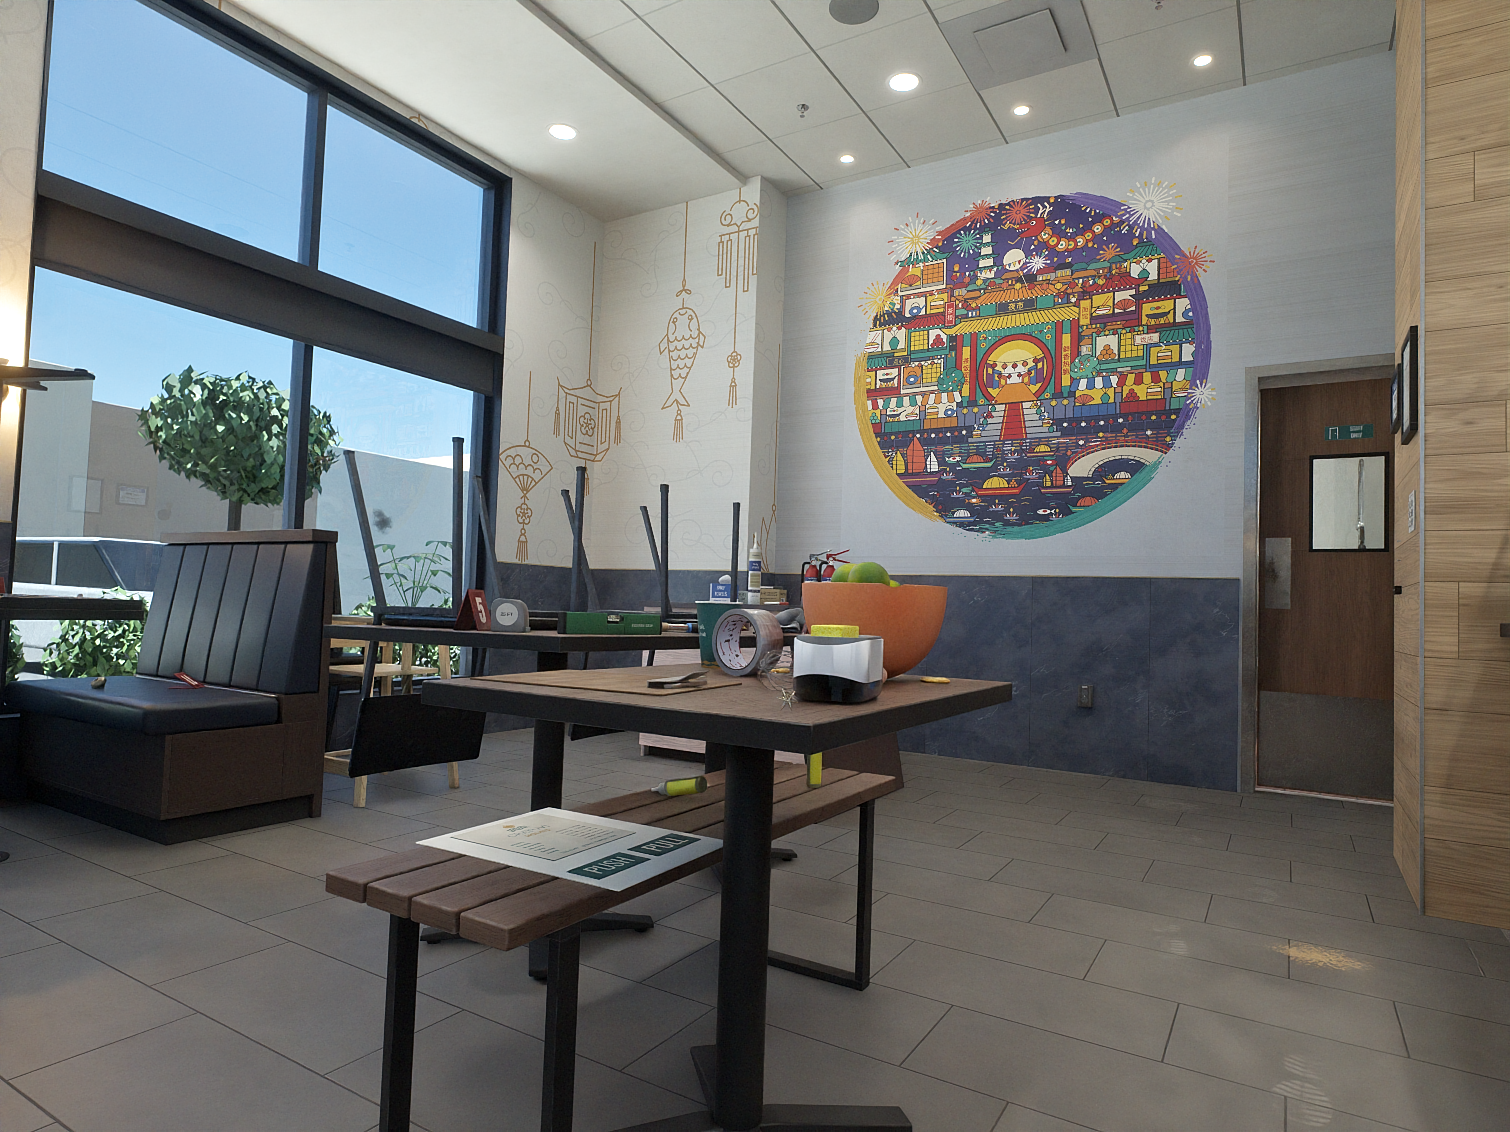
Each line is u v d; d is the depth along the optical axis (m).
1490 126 2.587
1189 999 1.940
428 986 1.874
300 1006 1.764
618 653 5.987
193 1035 1.635
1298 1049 1.728
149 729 2.769
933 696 1.232
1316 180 4.318
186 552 3.693
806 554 5.684
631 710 1.015
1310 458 4.386
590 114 4.891
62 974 1.871
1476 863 2.512
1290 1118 1.485
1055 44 4.214
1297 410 4.429
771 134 5.125
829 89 4.662
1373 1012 1.906
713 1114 1.342
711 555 5.646
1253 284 4.436
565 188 5.780
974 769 4.725
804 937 2.227
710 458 5.692
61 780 3.169
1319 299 4.284
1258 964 2.153
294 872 2.602
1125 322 4.744
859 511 5.504
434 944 2.101
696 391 5.780
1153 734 4.550
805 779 1.984
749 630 2.815
